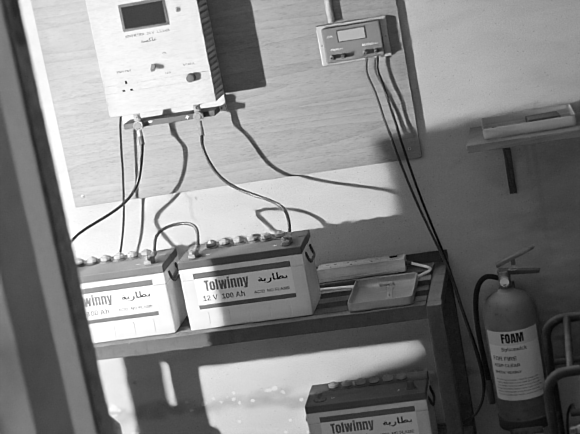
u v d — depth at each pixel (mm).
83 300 1622
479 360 4415
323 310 4176
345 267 4414
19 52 1537
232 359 4627
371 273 4408
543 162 4357
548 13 4256
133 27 4280
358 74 4350
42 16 4434
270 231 4515
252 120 4424
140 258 4290
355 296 4232
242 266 4144
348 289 4329
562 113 4283
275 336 4148
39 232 1536
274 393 4635
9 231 1456
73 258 1610
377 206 4453
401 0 4302
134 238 4577
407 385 4306
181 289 4332
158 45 4285
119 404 4712
